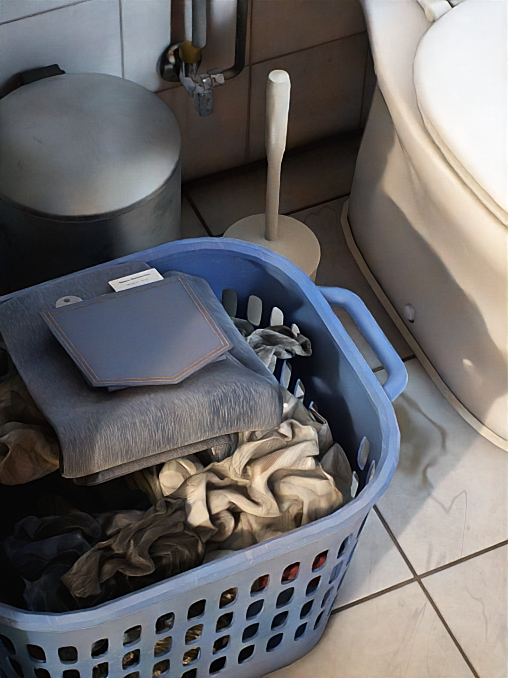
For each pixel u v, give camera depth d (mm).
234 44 1800
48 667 1324
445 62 1448
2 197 1576
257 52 1826
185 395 1277
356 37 1877
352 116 1977
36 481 1437
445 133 1402
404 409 1744
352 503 1311
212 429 1290
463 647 1569
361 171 1825
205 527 1337
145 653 1358
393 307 1828
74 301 1385
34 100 1628
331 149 1987
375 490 1319
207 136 1891
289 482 1355
